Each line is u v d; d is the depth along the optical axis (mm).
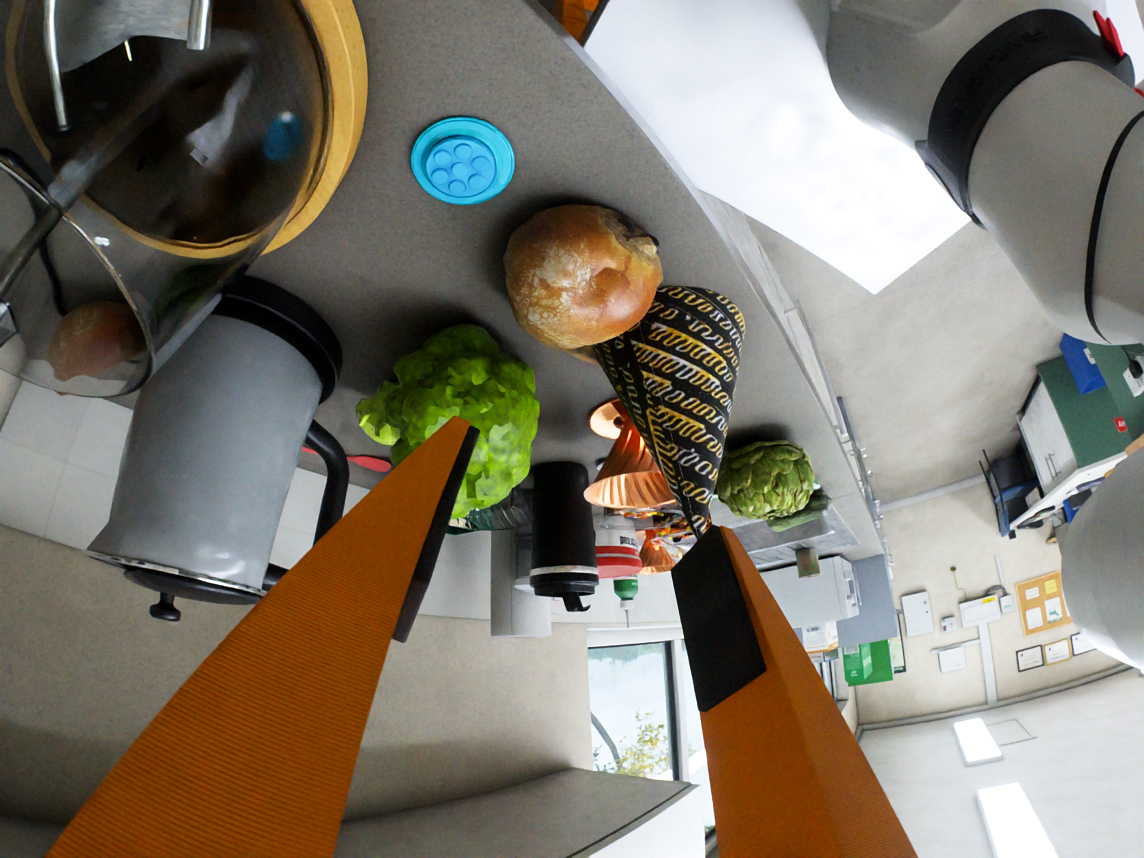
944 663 3475
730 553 77
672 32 194
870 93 185
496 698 724
